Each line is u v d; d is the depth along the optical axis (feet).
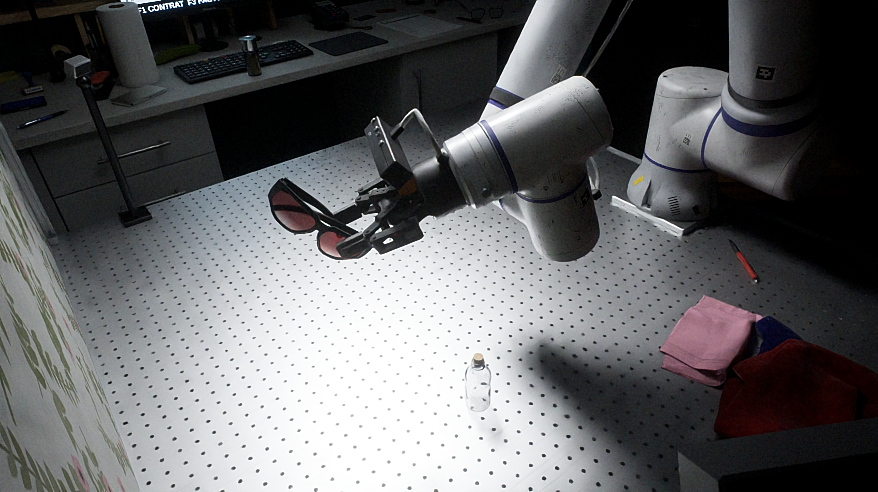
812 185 3.590
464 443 2.750
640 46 16.282
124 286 3.800
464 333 3.355
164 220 4.450
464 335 3.341
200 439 2.811
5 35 6.224
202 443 2.792
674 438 2.740
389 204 2.363
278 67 6.252
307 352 3.266
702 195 4.090
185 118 5.777
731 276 3.709
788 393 2.796
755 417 2.686
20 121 5.220
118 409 2.974
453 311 3.511
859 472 0.562
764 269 3.757
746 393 2.788
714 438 2.734
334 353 3.254
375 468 2.655
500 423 2.838
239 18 6.965
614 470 2.613
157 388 3.081
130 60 5.704
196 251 4.101
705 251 3.934
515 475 2.613
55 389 1.560
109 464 1.959
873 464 0.564
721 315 3.402
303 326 3.441
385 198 2.443
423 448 2.734
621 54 15.756
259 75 6.057
